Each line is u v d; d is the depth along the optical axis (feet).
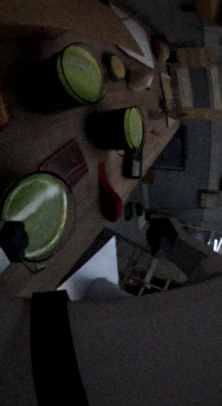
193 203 8.592
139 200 9.888
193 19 1.170
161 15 1.232
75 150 0.903
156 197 9.798
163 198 9.558
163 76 2.227
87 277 1.879
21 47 0.436
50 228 0.520
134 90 1.336
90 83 0.554
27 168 0.681
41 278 0.819
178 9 0.953
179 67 2.877
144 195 10.172
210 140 6.108
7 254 0.221
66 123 0.828
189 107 3.465
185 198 8.706
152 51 1.811
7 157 0.582
